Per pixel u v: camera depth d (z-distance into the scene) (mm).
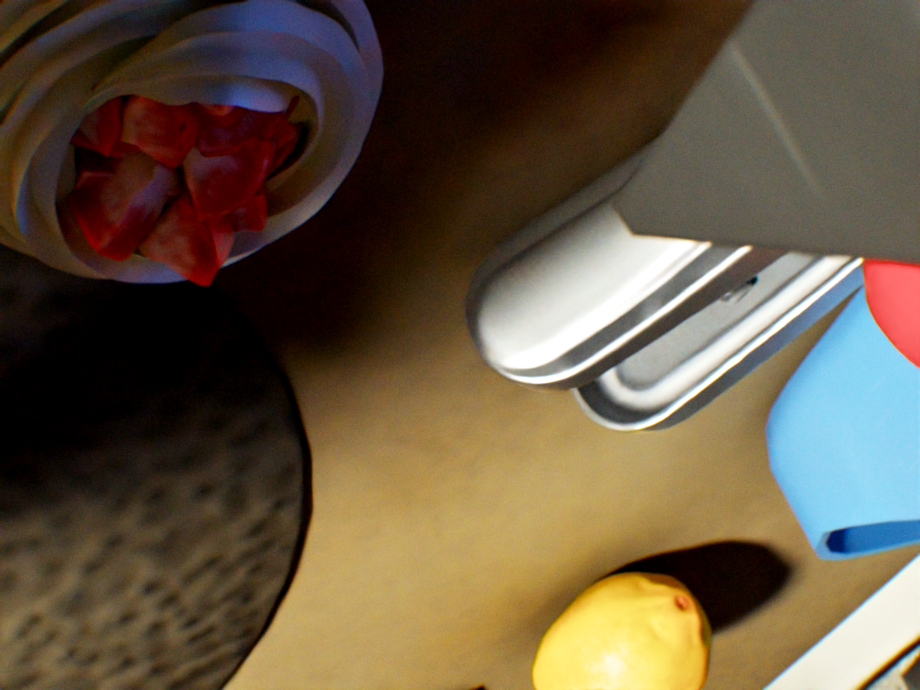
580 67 322
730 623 636
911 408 425
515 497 462
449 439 419
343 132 232
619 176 347
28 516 357
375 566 459
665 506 513
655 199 57
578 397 382
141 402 341
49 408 329
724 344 373
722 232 53
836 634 762
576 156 345
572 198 350
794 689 778
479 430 422
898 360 429
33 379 319
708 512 533
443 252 353
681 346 383
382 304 358
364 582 464
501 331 342
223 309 332
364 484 419
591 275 338
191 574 409
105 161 225
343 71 221
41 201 224
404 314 365
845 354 445
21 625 394
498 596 513
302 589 451
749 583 607
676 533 535
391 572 466
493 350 342
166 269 245
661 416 368
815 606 668
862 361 440
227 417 360
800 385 464
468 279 365
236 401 356
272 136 229
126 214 223
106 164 224
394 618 493
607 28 316
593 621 510
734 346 371
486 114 322
